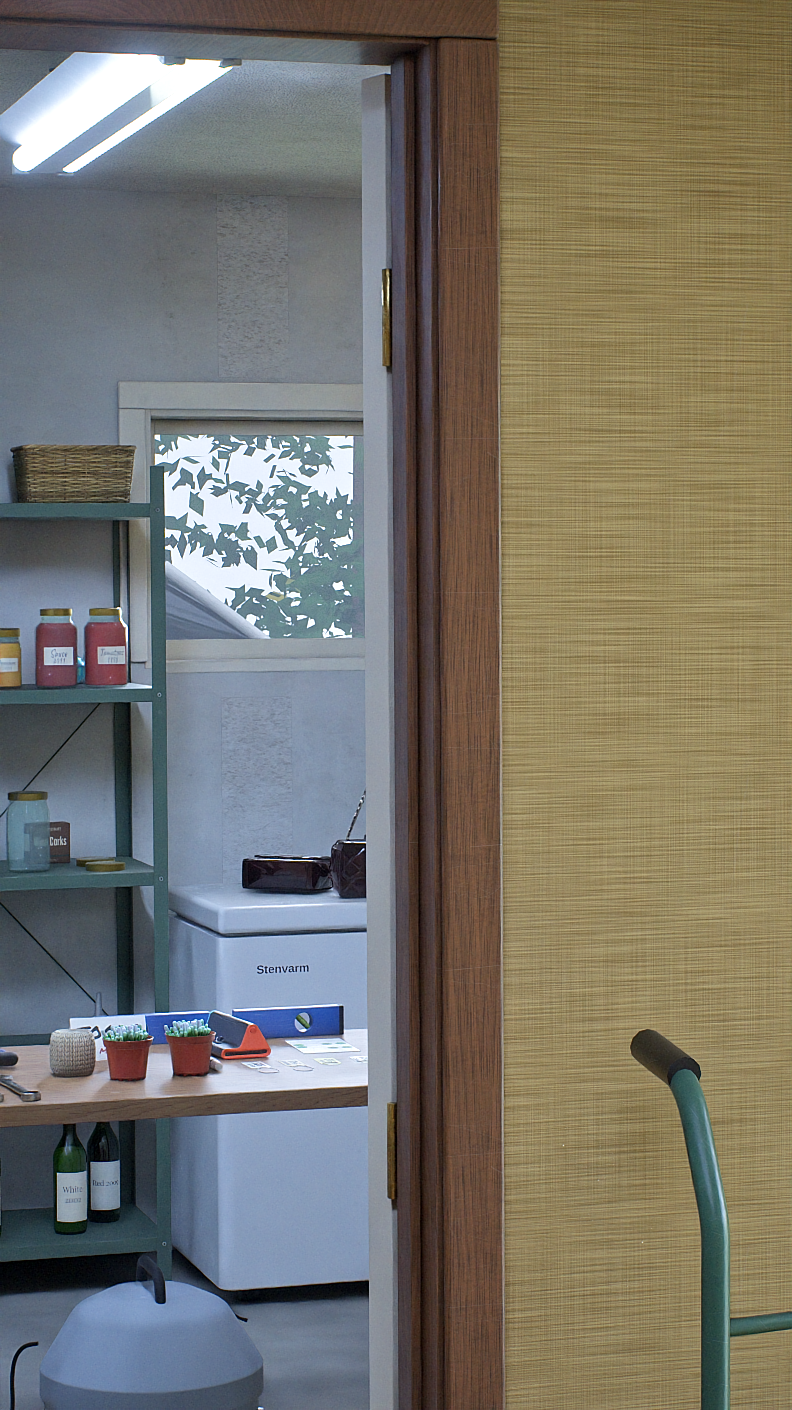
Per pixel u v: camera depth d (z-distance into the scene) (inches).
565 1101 110.97
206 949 262.02
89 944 279.33
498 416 108.64
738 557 112.09
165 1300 186.40
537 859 110.29
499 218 108.40
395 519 112.86
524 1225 110.70
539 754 110.16
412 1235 111.24
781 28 111.75
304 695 284.27
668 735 111.57
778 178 111.95
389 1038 114.82
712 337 111.45
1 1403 230.56
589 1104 111.25
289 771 284.11
